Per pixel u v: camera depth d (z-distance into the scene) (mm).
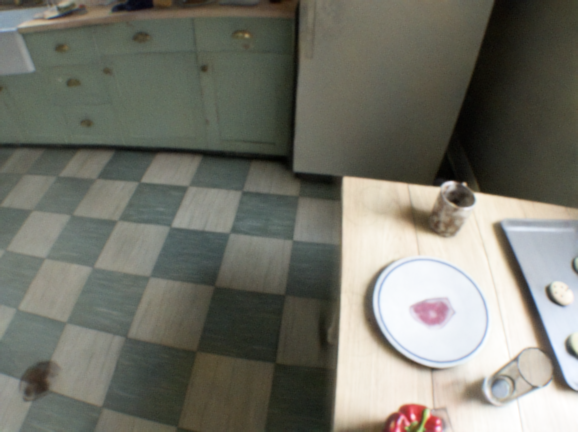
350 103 1525
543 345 541
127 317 1394
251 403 1179
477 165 1761
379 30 1254
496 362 528
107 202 1850
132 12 1417
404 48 1291
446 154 2187
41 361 1228
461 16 1141
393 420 405
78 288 1476
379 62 1357
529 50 1214
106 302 1436
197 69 1619
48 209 1813
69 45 1547
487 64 1622
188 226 1738
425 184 1804
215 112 1798
